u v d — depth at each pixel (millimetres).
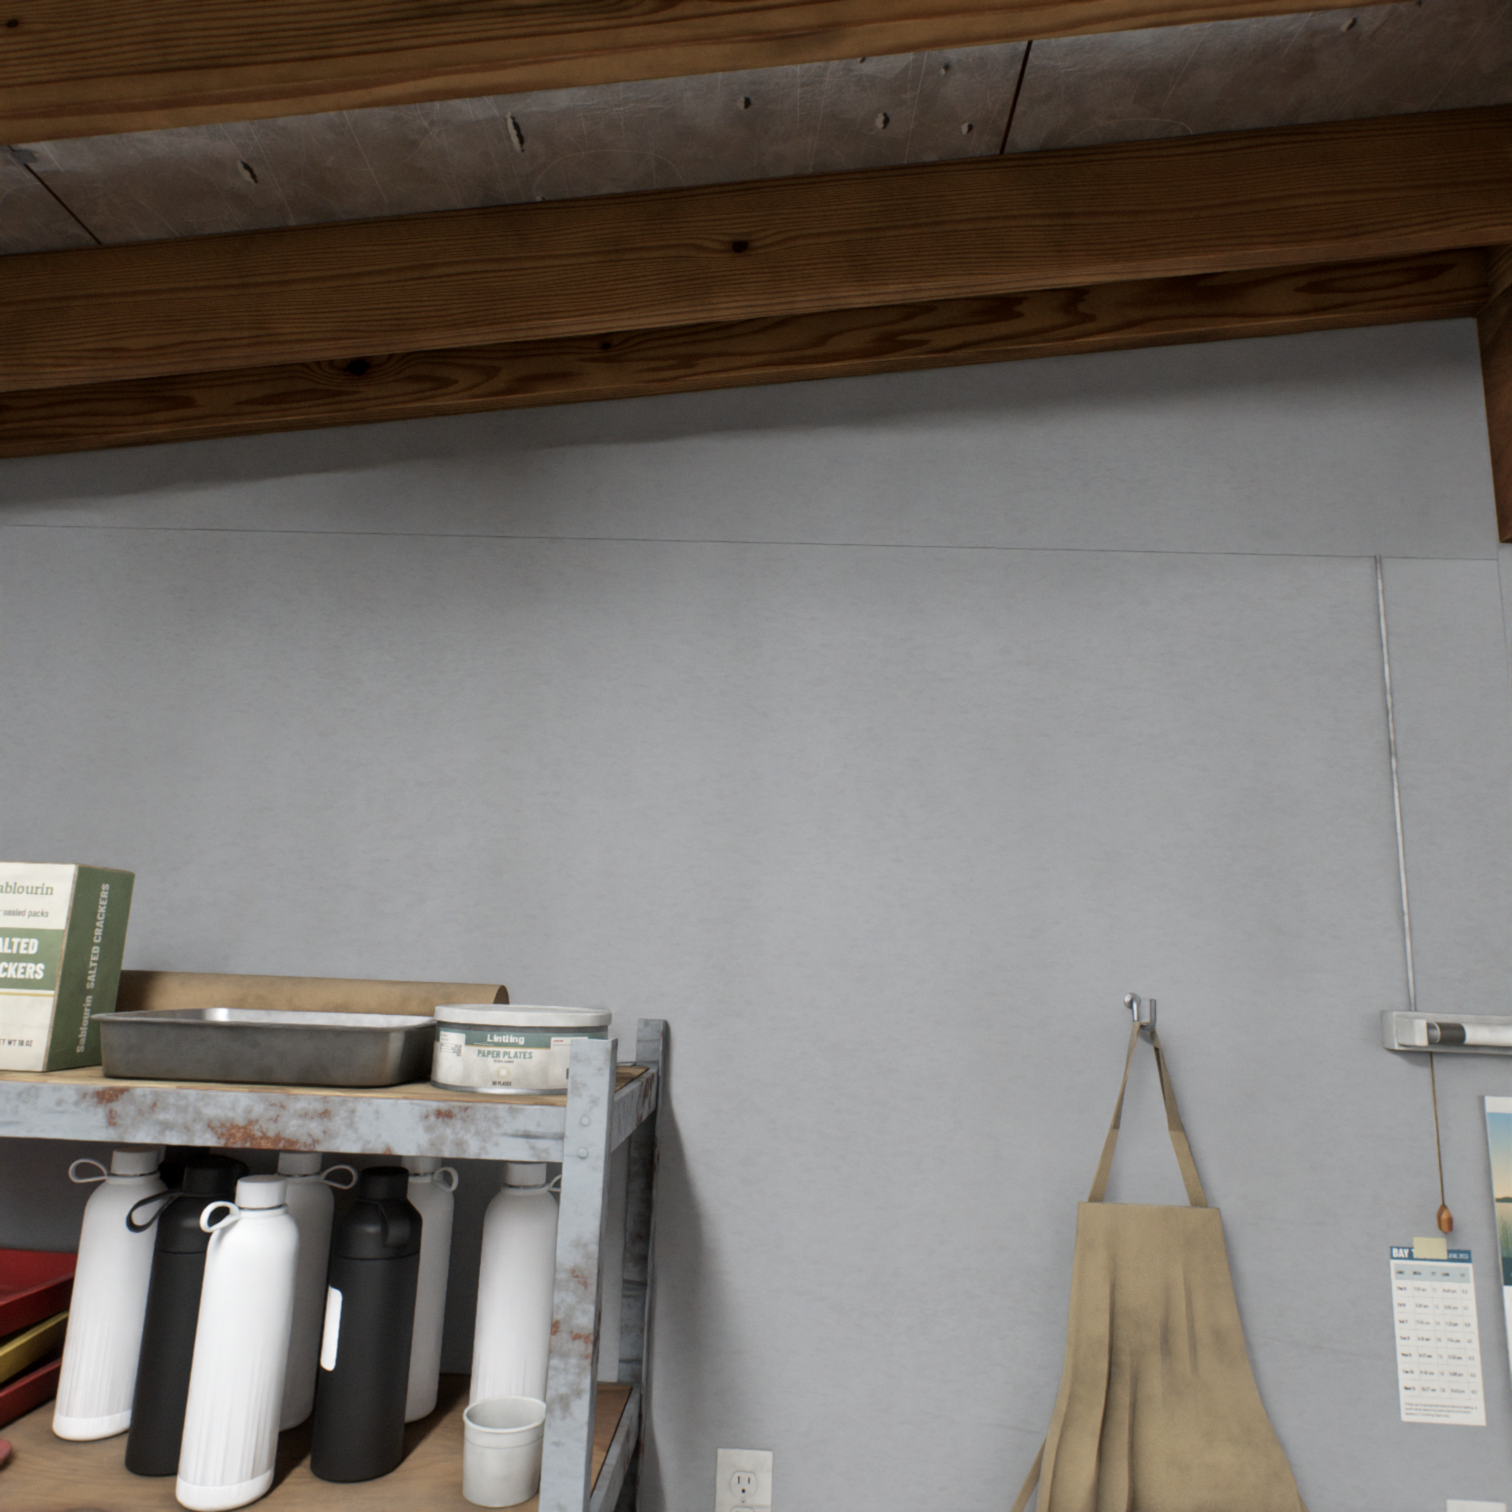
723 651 1542
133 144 1304
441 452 1618
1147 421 1589
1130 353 1611
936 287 1418
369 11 1036
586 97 1294
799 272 1420
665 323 1444
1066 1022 1426
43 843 1521
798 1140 1408
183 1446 1011
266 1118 997
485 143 1350
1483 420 1572
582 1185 972
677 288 1421
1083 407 1597
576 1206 969
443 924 1479
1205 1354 1291
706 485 1593
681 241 1435
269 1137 994
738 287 1419
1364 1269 1355
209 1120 999
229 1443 1001
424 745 1530
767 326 1595
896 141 1406
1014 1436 1332
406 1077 1112
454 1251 1396
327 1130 993
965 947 1449
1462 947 1428
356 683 1551
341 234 1455
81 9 1048
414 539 1592
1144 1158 1390
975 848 1475
